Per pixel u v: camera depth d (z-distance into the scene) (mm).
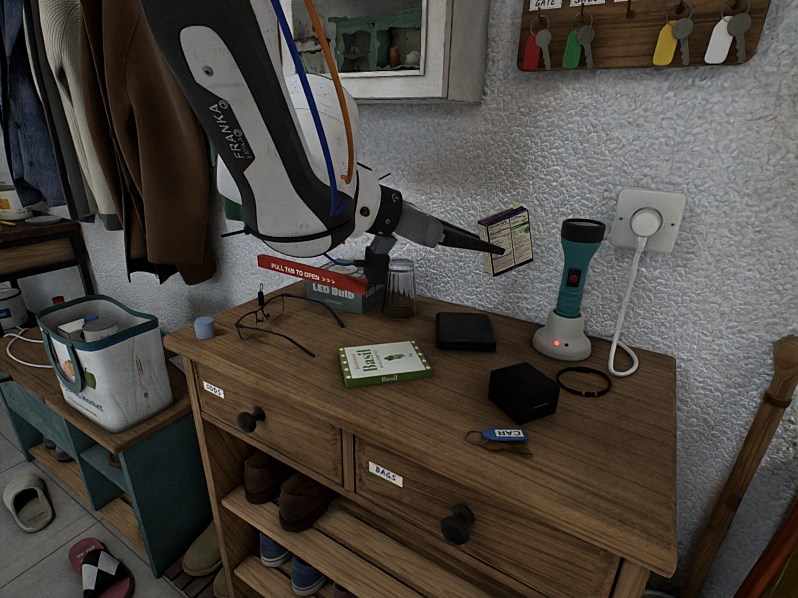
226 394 699
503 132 721
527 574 480
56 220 1573
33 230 1501
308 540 775
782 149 547
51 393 1165
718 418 685
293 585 877
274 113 278
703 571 694
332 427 582
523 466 453
